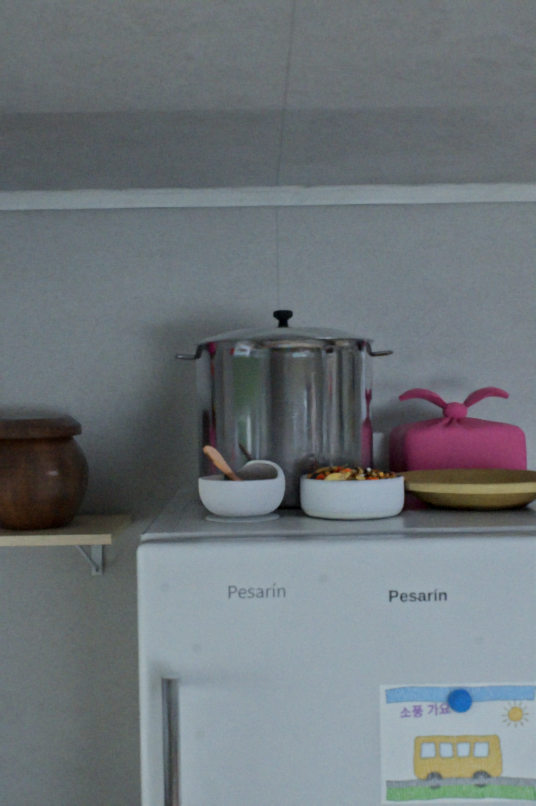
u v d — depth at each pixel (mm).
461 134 1575
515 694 1247
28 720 1996
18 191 1950
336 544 1245
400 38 1132
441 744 1247
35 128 1493
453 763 1248
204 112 1422
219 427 1577
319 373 1540
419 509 1505
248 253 1983
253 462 1486
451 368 1990
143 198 1964
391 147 1653
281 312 1660
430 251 1986
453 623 1245
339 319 1987
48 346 1983
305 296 1985
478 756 1248
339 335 1566
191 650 1243
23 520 1774
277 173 1839
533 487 1420
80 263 1981
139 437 1988
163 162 1733
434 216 1985
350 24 1085
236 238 1982
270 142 1604
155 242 1981
